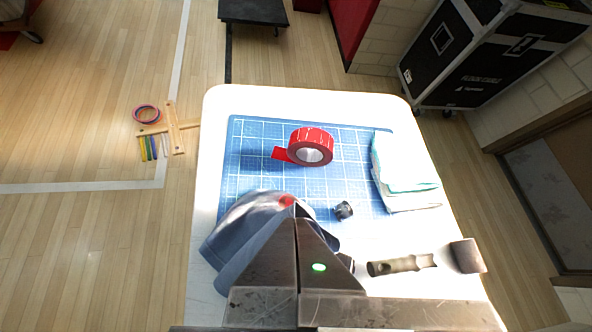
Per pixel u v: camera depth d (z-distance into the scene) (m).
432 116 1.755
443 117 1.775
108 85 1.318
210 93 0.530
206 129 0.486
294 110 0.557
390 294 0.413
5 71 1.232
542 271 1.345
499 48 1.137
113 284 0.924
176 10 1.710
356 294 0.058
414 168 0.517
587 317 1.182
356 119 0.585
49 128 1.145
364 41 1.532
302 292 0.058
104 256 0.959
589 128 1.250
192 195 1.140
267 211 0.368
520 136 1.467
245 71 1.577
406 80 1.579
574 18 1.022
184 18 1.688
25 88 1.212
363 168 0.519
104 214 1.027
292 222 0.138
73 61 1.342
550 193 1.420
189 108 1.358
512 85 1.423
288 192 0.458
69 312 0.861
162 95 1.360
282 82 1.600
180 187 1.145
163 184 1.135
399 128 0.601
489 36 1.061
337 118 0.573
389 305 0.052
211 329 0.067
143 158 1.154
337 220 0.452
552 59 1.290
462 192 1.486
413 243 0.465
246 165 0.466
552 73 1.292
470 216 1.416
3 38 1.317
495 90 1.454
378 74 1.829
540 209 1.472
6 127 1.107
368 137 0.563
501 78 1.352
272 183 0.460
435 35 1.334
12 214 0.960
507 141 1.524
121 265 0.957
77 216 1.003
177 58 1.508
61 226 0.975
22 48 1.313
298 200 0.429
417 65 1.473
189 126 1.281
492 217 1.445
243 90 0.553
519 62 1.244
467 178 1.548
